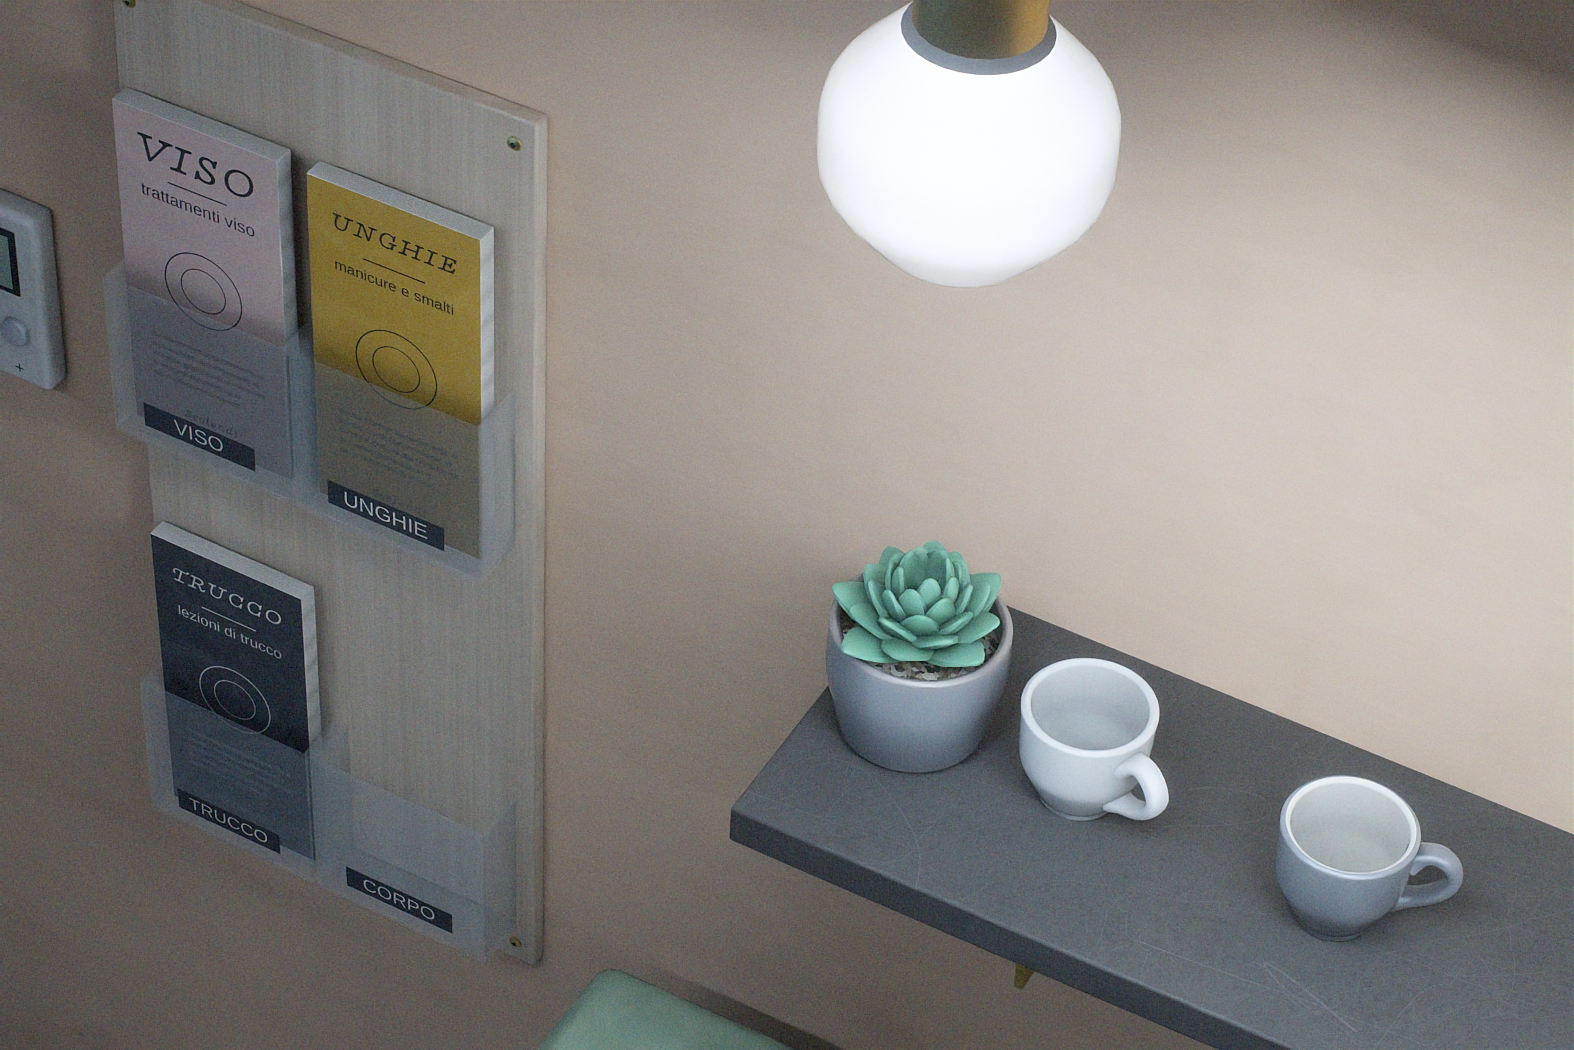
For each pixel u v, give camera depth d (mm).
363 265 1894
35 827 2417
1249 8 1585
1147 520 1789
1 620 2297
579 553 1999
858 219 1503
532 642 2042
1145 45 1623
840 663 1750
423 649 2091
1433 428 1672
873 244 1511
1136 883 1738
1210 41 1605
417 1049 2354
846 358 1821
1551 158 1556
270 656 2126
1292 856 1683
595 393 1920
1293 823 1711
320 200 1881
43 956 2508
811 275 1799
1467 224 1597
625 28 1762
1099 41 1634
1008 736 1801
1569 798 1763
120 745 2313
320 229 1894
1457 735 1774
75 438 2151
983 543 1850
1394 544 1723
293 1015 2400
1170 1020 1700
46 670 2305
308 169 1905
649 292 1858
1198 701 1824
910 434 1830
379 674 2124
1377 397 1677
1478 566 1707
